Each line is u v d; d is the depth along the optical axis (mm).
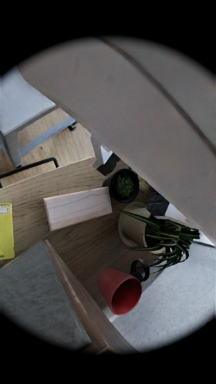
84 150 1031
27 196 307
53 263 214
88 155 1048
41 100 349
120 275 360
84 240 381
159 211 117
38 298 144
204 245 536
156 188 75
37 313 124
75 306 126
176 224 285
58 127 730
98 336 92
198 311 321
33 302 141
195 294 372
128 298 382
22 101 324
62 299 131
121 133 55
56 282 159
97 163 104
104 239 415
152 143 51
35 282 174
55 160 400
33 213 314
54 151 919
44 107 354
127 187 352
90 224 390
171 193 70
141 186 452
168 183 65
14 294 166
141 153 58
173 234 279
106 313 401
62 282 166
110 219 425
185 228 356
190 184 58
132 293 385
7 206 285
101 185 407
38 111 347
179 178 59
